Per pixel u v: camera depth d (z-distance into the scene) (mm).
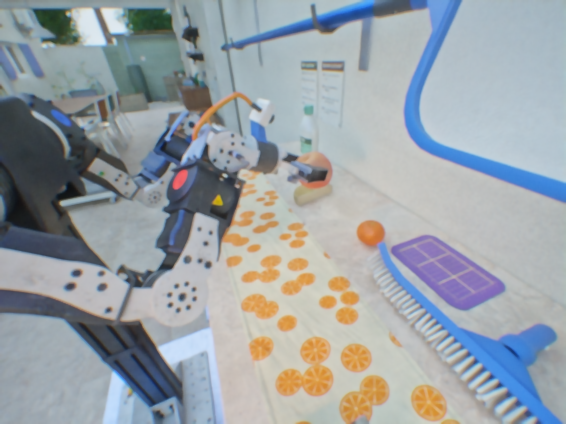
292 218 664
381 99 664
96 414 1040
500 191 452
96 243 2047
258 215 686
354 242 568
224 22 2066
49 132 349
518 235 443
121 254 1911
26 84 7909
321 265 512
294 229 622
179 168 320
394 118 639
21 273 191
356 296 442
